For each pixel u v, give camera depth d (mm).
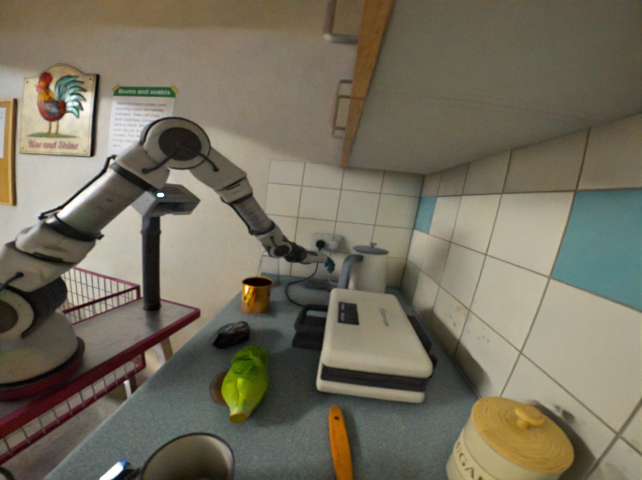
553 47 150
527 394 298
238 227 963
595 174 263
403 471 254
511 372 338
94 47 875
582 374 235
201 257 995
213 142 913
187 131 367
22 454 592
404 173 879
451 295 565
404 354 366
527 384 303
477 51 171
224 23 834
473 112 286
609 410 195
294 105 871
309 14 811
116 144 935
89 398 595
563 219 302
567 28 130
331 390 363
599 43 136
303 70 848
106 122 926
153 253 613
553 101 227
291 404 350
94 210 344
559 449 190
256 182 928
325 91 856
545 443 197
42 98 889
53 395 322
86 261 1039
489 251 451
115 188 352
